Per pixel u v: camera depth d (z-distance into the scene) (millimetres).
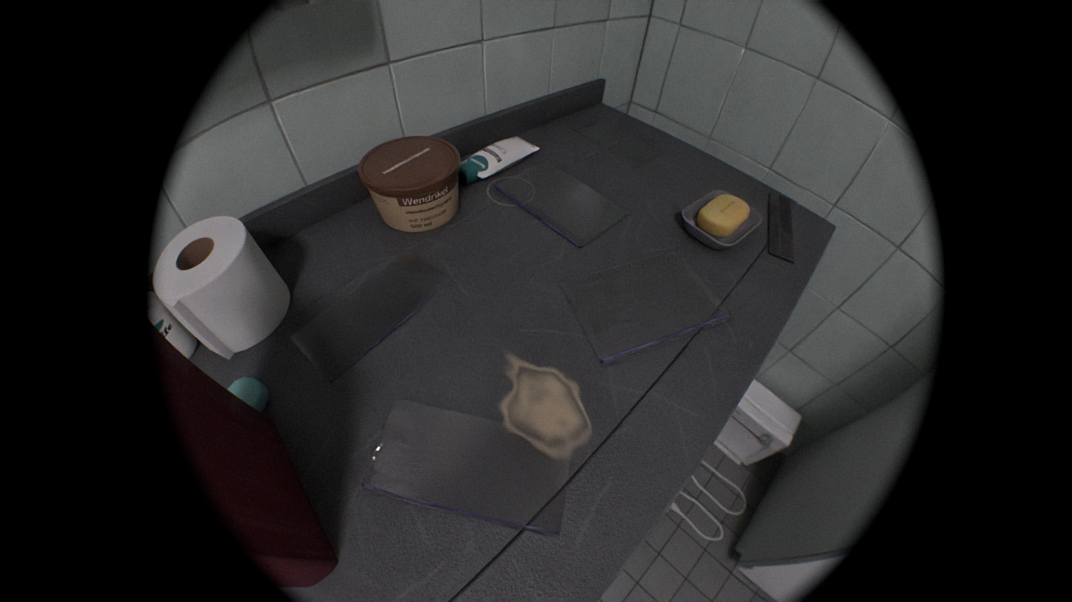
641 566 904
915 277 582
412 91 459
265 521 175
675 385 346
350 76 389
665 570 898
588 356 360
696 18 644
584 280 425
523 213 496
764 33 573
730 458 1107
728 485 1052
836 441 858
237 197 372
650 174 584
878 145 531
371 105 430
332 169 444
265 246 419
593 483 285
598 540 258
